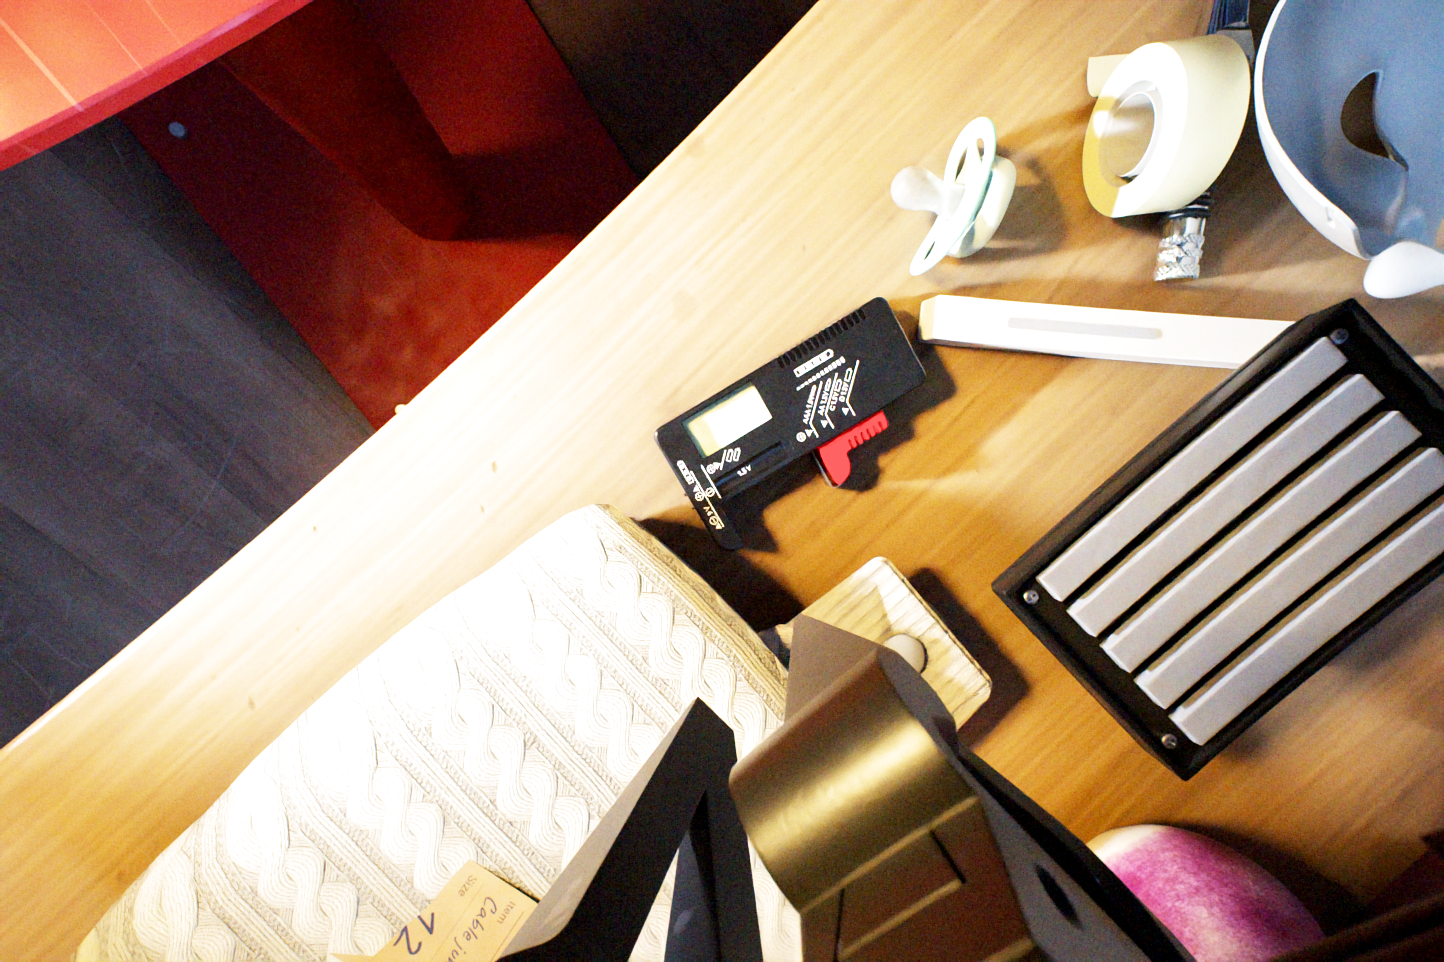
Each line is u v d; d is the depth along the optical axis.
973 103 0.330
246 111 1.141
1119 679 0.300
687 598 0.286
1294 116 0.312
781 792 0.072
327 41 0.635
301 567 0.318
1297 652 0.299
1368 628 0.300
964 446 0.342
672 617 0.285
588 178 1.192
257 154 1.146
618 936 0.107
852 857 0.068
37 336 1.152
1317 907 0.374
